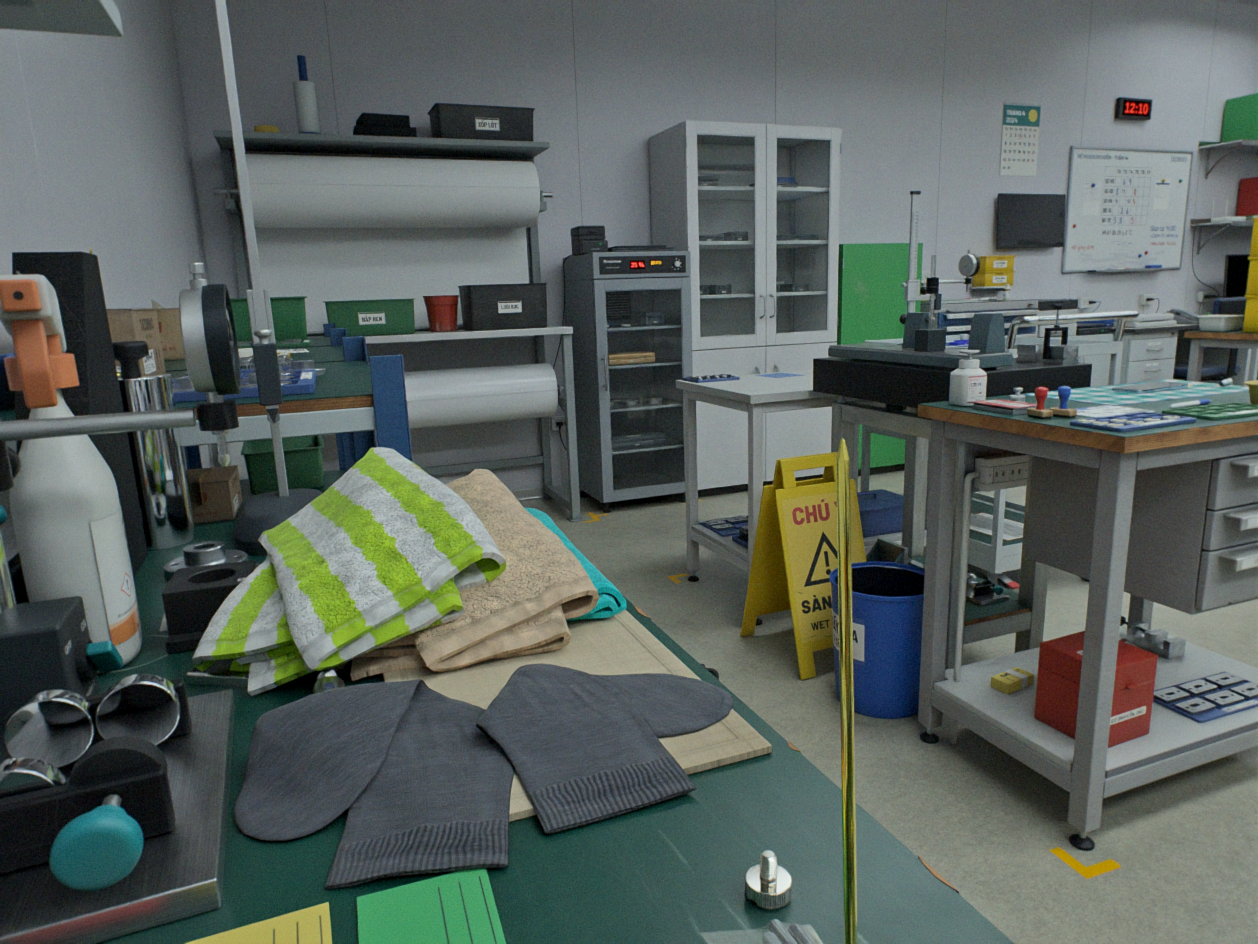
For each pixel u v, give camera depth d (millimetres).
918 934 267
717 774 359
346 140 3472
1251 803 1683
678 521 3905
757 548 2432
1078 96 5302
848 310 4424
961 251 5191
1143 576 1659
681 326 4019
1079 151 5376
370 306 3491
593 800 336
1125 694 1599
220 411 429
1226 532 1537
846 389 2343
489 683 443
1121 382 5148
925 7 4768
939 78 4893
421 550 474
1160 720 1705
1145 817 1651
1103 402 1734
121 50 2200
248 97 3610
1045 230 5332
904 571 2183
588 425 4118
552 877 299
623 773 351
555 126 4120
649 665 458
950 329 4521
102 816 271
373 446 1452
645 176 4341
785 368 4347
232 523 806
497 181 3714
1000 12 4963
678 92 4321
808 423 4465
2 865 291
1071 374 2032
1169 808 1677
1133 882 1475
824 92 4632
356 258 3827
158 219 2485
